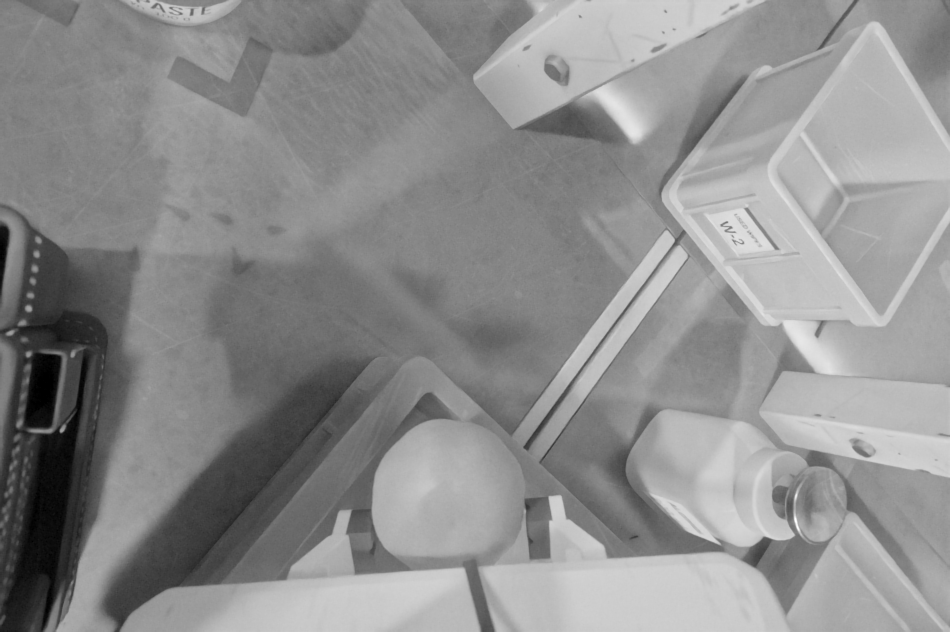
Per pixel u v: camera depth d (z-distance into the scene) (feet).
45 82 1.003
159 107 1.065
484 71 1.249
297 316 1.155
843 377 1.495
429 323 1.256
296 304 1.154
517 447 1.055
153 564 1.066
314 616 0.693
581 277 1.397
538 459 1.354
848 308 1.353
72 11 1.015
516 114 1.281
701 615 0.660
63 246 1.013
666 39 0.923
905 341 1.832
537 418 1.353
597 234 1.412
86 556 1.028
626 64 1.005
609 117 1.426
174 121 1.074
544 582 0.712
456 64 1.276
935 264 1.883
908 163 1.510
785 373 1.627
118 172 1.042
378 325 1.214
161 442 1.069
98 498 1.034
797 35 1.655
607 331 1.427
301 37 1.156
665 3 0.880
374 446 0.959
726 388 1.564
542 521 0.847
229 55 1.108
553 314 1.369
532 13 1.347
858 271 1.488
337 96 1.182
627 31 0.955
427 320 1.254
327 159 1.175
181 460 1.081
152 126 1.061
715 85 1.547
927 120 1.407
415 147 1.242
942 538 1.899
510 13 1.327
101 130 1.033
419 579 0.729
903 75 1.366
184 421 1.083
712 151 1.448
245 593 0.729
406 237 1.236
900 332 1.823
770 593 0.671
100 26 1.032
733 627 0.642
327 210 1.175
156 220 1.064
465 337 1.287
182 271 1.080
